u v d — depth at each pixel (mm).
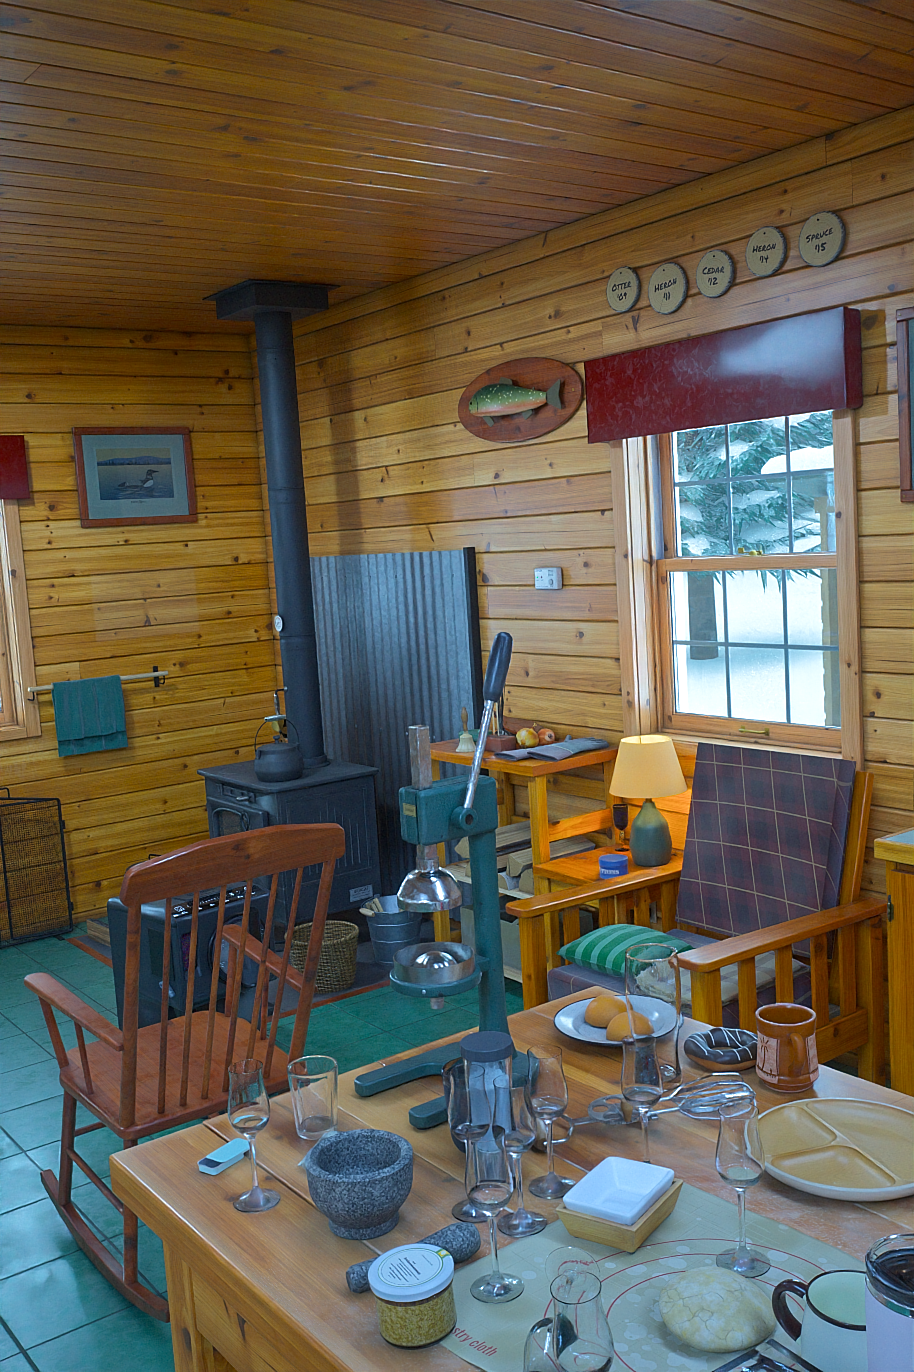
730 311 3944
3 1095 4107
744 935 3331
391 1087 1838
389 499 5548
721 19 2703
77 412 5867
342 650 5935
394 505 5523
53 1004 3008
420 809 1744
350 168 3619
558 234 4484
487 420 4848
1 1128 3870
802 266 3717
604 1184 1472
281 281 5105
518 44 2771
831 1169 1521
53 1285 3009
